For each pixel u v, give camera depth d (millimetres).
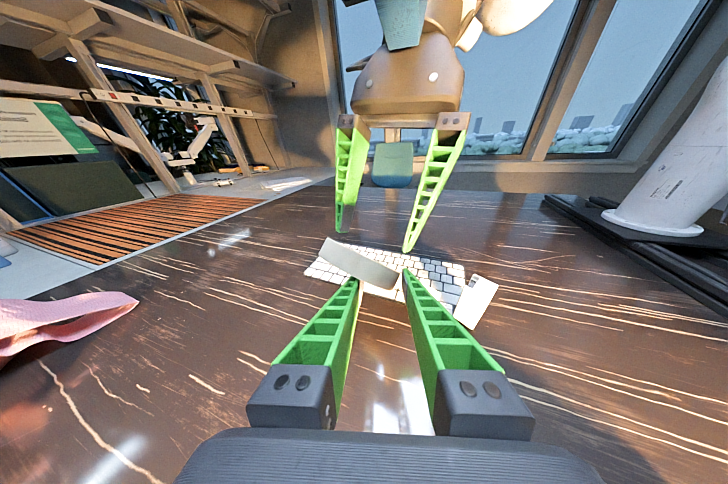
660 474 123
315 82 1816
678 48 1197
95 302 257
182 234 608
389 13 101
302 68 1785
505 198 650
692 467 125
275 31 1689
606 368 179
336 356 65
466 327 223
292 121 2112
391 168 1741
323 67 1713
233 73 1353
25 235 663
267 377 55
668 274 272
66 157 3033
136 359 208
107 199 970
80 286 327
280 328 234
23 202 768
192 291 302
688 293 249
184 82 1332
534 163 1597
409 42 112
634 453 132
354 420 154
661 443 135
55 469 138
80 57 815
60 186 841
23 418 165
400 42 114
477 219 502
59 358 213
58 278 423
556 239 392
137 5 2051
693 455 130
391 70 126
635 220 352
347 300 103
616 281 278
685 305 236
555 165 1573
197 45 959
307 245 419
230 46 1881
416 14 98
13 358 215
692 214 308
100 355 214
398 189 833
